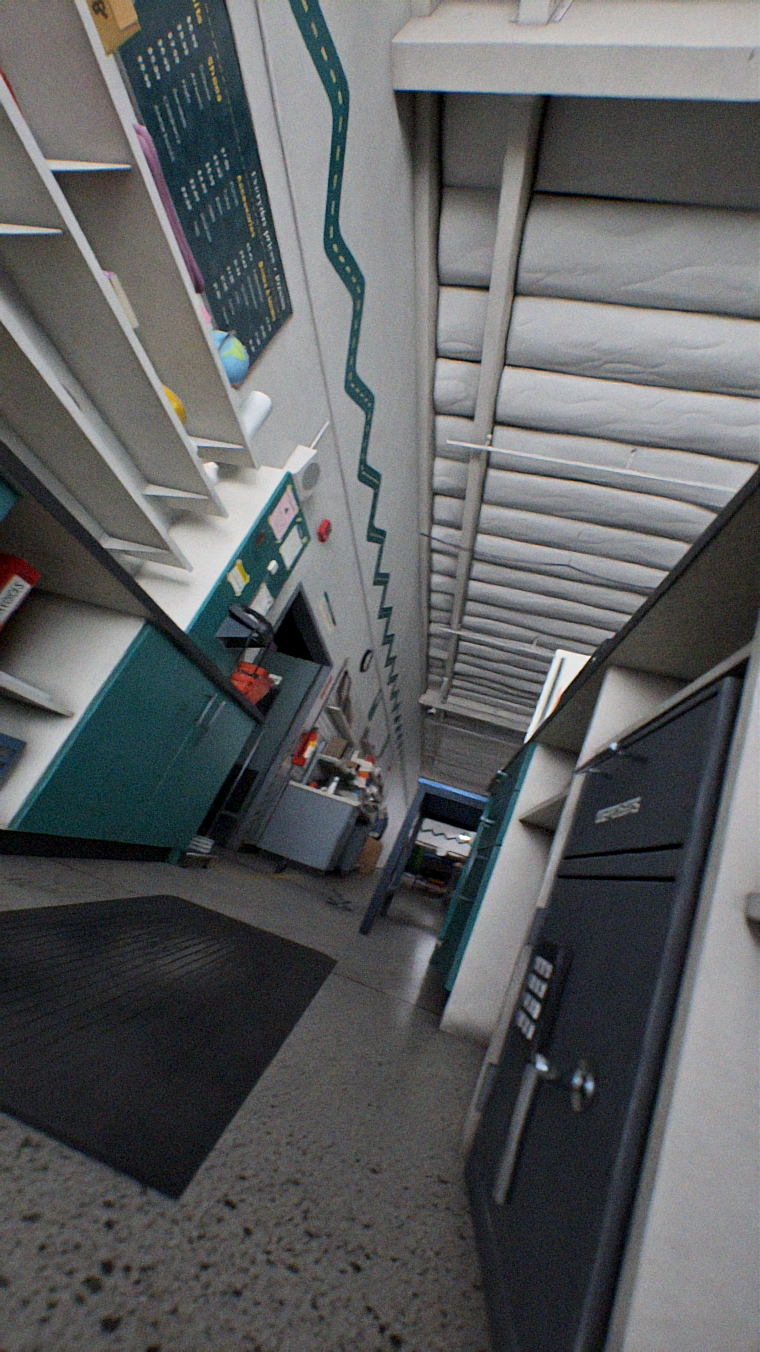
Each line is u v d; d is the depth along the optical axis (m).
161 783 2.038
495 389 4.405
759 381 3.743
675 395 4.090
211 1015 0.847
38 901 1.166
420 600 8.454
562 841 0.837
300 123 2.106
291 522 2.492
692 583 0.682
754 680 0.408
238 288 2.115
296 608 4.115
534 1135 0.492
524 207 3.175
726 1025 0.321
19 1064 0.548
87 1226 0.396
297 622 4.382
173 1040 0.717
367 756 7.801
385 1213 0.527
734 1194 0.290
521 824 1.423
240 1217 0.456
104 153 1.245
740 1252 0.281
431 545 7.024
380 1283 0.438
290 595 3.692
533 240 3.321
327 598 4.398
